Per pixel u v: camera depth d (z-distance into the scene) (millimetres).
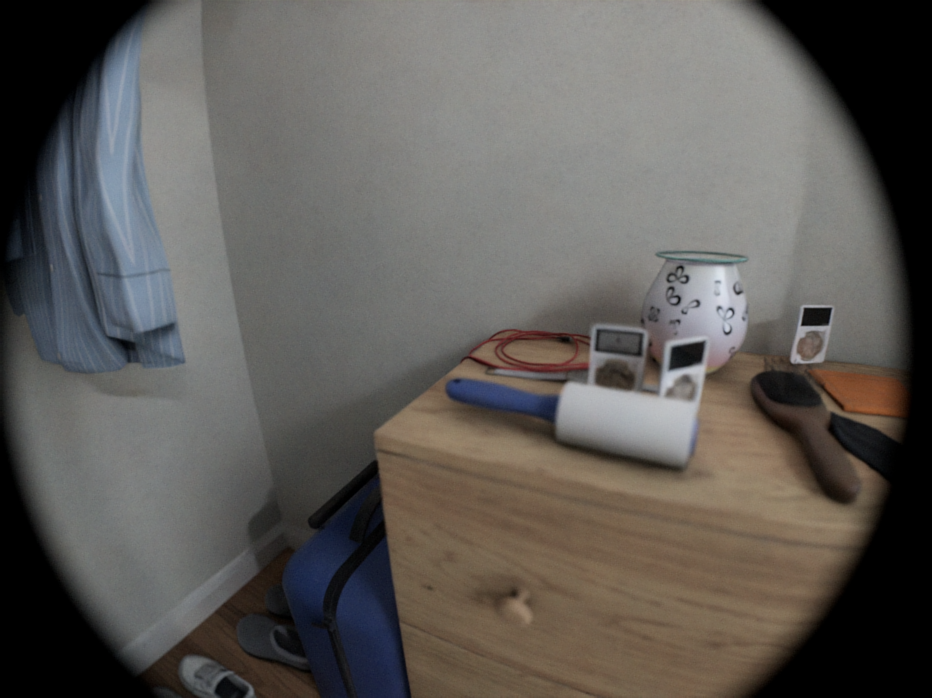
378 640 498
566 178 600
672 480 288
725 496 266
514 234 661
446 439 359
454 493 353
